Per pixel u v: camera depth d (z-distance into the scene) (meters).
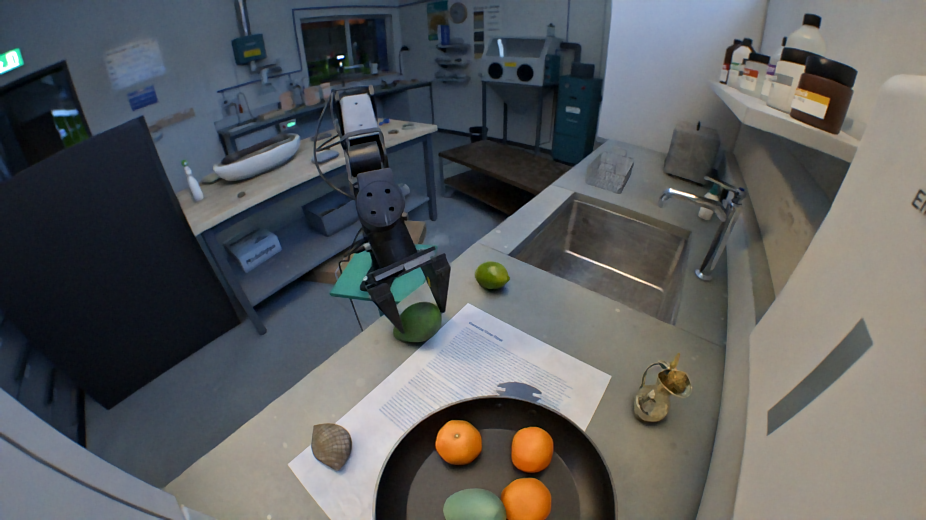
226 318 1.610
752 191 0.759
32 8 0.850
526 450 0.324
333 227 2.071
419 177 3.403
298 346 1.587
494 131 4.339
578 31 2.904
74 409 0.897
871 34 0.189
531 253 0.861
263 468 0.338
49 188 0.675
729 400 0.359
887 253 0.089
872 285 0.097
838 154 0.182
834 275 0.139
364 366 0.493
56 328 0.800
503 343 0.528
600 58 2.904
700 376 0.435
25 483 0.054
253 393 1.325
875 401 0.070
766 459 0.136
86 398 1.090
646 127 1.446
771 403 0.164
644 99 1.377
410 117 4.459
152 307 1.219
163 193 1.121
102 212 0.903
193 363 1.429
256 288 1.645
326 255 1.894
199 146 2.805
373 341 0.536
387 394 0.451
